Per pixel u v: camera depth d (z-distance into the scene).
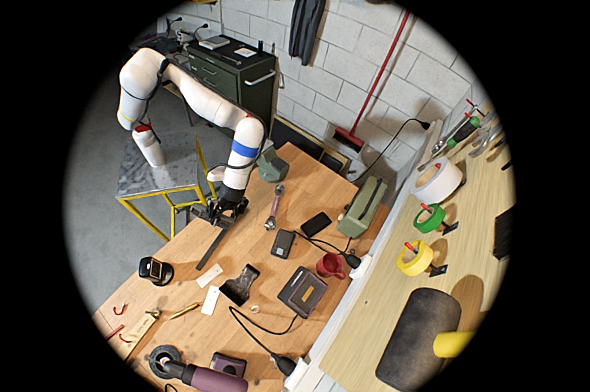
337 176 1.087
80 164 1.892
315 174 1.073
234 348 0.644
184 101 2.051
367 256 0.651
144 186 0.907
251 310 0.707
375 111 1.463
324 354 0.487
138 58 0.392
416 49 1.023
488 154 0.359
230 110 0.480
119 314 0.625
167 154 1.018
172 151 1.032
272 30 1.491
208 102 0.460
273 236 0.868
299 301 0.697
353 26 1.145
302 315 0.676
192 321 0.666
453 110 1.074
